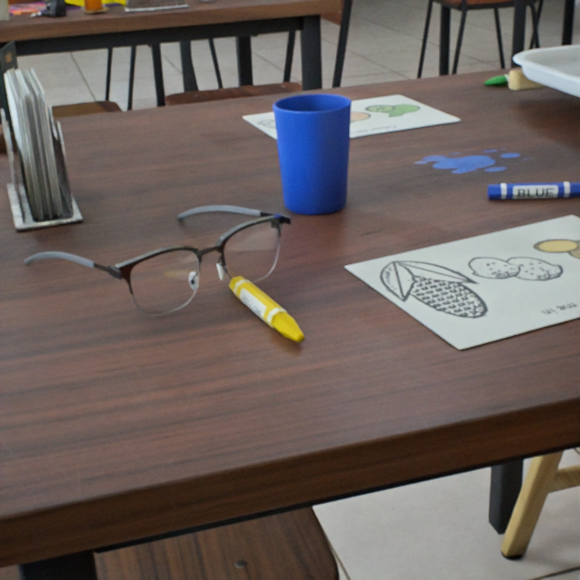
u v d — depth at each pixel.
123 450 0.489
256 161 0.955
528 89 1.120
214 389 0.542
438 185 0.859
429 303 0.630
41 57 5.855
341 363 0.563
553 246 0.710
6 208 0.856
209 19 2.012
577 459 1.737
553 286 0.645
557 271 0.668
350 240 0.744
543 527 1.566
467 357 0.562
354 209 0.810
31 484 0.465
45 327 0.626
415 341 0.584
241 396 0.533
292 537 0.875
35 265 0.727
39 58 5.826
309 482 0.486
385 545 1.543
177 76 5.123
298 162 0.781
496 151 0.948
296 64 5.275
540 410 0.511
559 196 0.810
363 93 1.212
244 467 0.471
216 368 0.564
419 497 1.655
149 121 1.129
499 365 0.552
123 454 0.485
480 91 1.192
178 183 0.900
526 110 1.093
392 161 0.934
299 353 0.577
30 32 1.926
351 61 5.281
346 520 1.607
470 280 0.661
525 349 0.568
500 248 0.711
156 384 0.550
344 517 1.614
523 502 1.443
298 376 0.551
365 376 0.547
